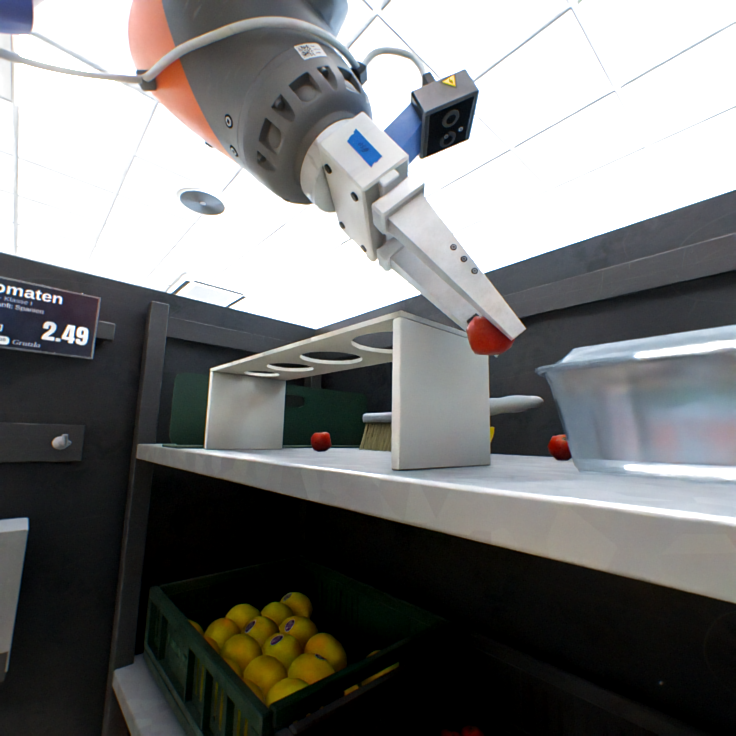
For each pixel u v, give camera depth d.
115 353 0.699
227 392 0.528
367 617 0.668
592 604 0.474
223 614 0.716
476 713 0.502
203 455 0.432
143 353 0.702
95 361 0.677
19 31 0.197
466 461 0.301
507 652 0.481
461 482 0.193
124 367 0.706
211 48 0.251
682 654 0.408
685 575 0.121
